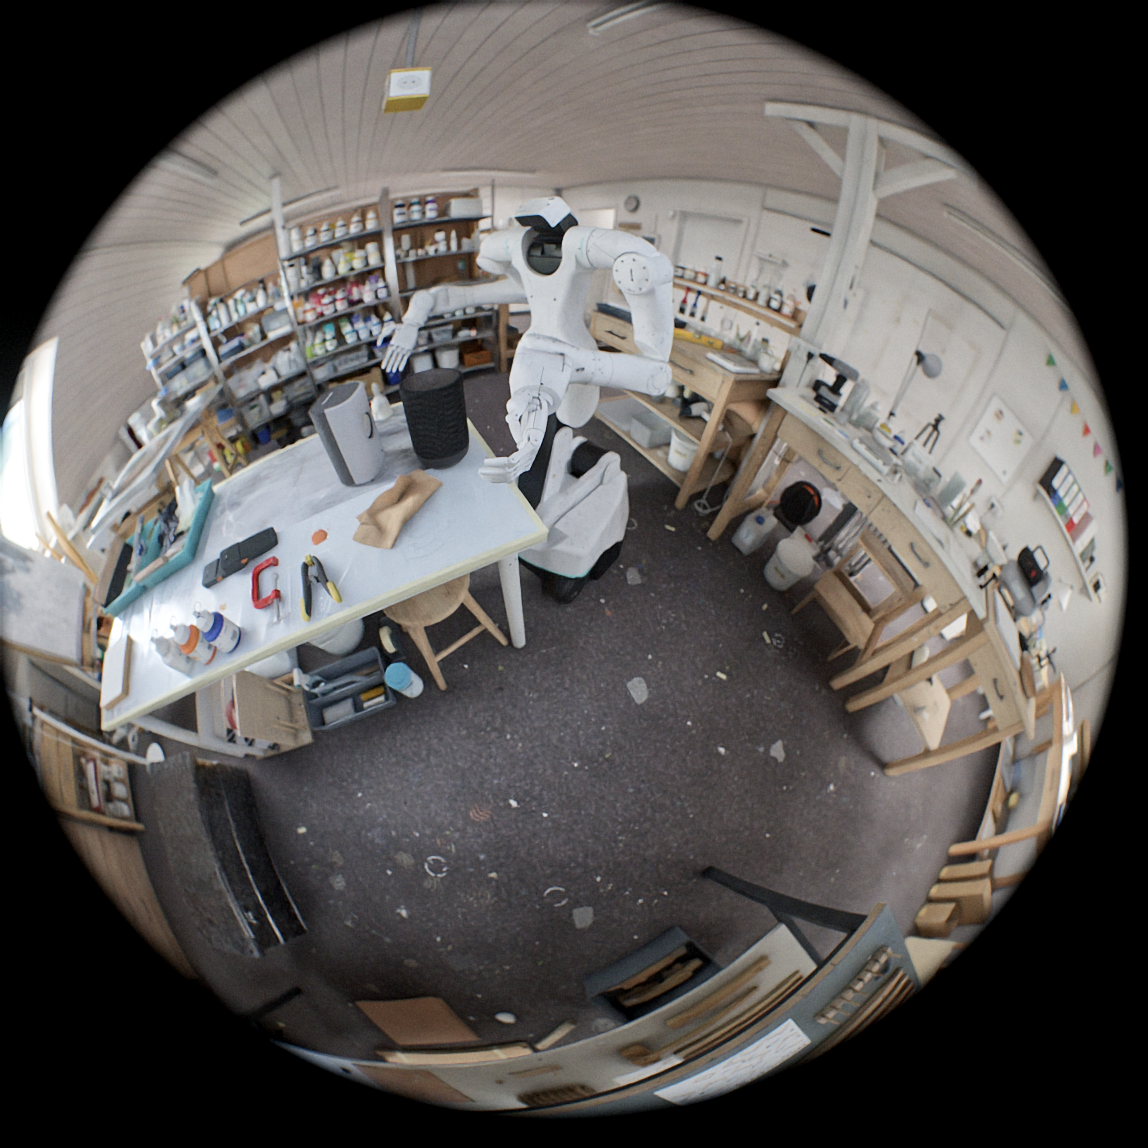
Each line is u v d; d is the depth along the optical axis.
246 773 0.725
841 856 0.610
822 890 0.525
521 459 0.421
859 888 0.452
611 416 2.072
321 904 0.478
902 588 0.906
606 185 2.527
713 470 1.801
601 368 0.588
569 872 0.736
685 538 1.650
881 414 1.673
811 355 0.986
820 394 0.984
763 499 1.668
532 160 1.755
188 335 0.989
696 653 1.263
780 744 1.001
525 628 1.302
